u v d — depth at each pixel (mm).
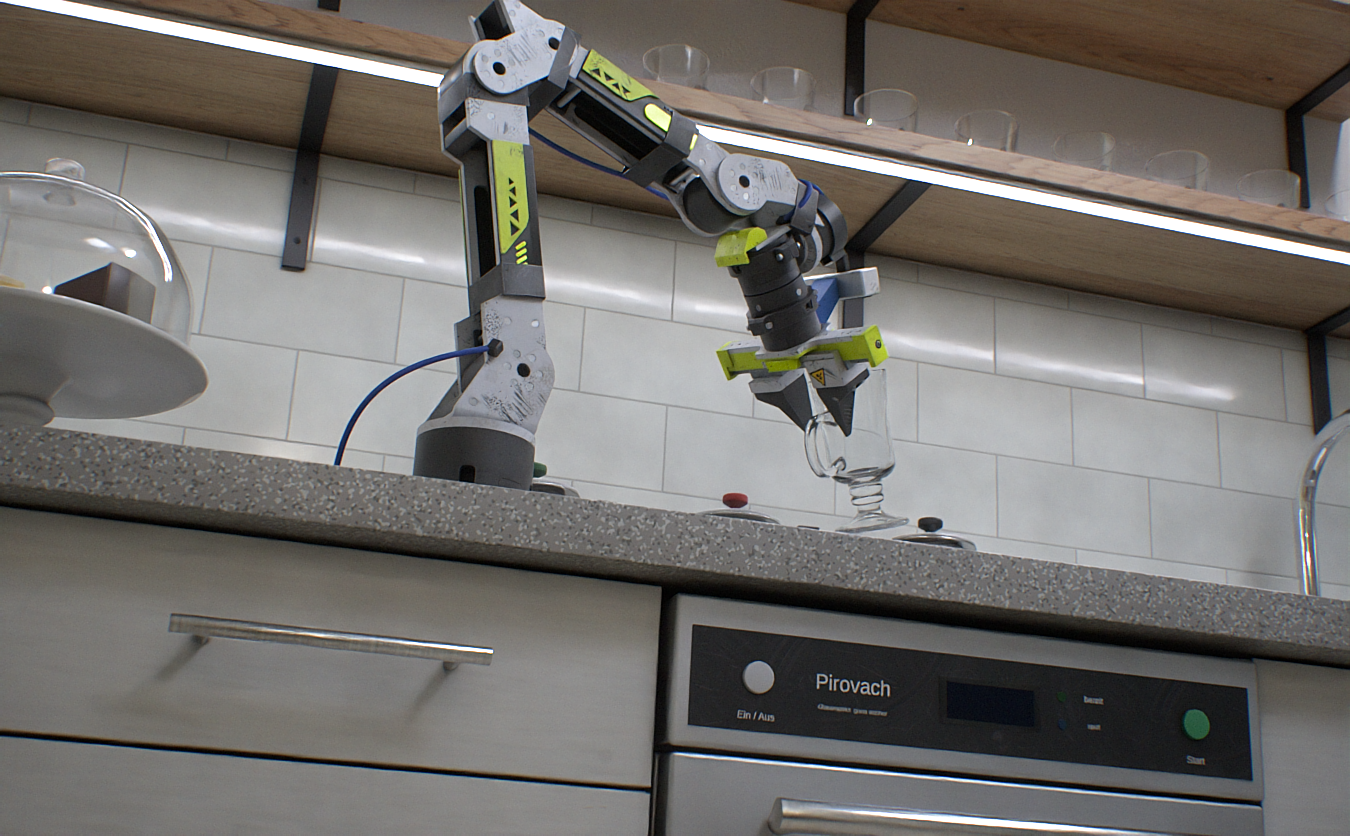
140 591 1061
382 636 1055
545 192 1875
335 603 1094
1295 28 2057
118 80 1688
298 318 1745
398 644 1054
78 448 1037
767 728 1137
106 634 1047
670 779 1111
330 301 1761
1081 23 2070
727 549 1143
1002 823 1105
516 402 1316
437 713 1092
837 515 1859
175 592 1067
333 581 1098
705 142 1491
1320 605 1271
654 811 1135
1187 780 1220
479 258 1406
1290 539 2027
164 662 1052
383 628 1099
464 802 1080
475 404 1297
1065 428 1981
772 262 1497
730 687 1138
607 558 1117
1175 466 2010
